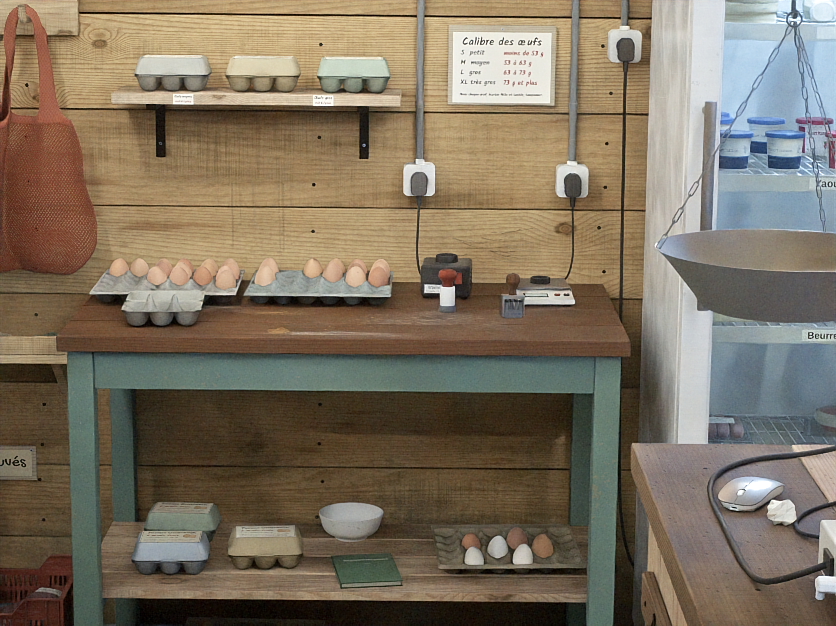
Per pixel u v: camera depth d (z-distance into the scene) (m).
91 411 3.816
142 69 4.125
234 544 4.049
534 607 4.504
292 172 4.308
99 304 4.068
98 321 3.901
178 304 3.886
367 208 4.325
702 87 3.581
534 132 4.291
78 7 4.228
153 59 4.128
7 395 4.407
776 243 2.567
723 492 2.384
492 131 4.290
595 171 4.307
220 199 4.320
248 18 4.243
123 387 3.817
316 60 4.260
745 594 2.078
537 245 4.340
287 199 4.320
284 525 4.134
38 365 4.395
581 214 4.326
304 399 4.408
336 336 3.786
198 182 4.313
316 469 4.440
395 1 4.236
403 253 4.343
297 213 4.326
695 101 3.587
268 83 4.137
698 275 2.357
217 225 4.332
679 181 3.725
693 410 3.701
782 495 2.432
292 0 4.236
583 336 3.808
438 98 4.276
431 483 4.446
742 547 2.231
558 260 4.346
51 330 4.380
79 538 3.866
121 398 4.330
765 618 2.007
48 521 4.465
